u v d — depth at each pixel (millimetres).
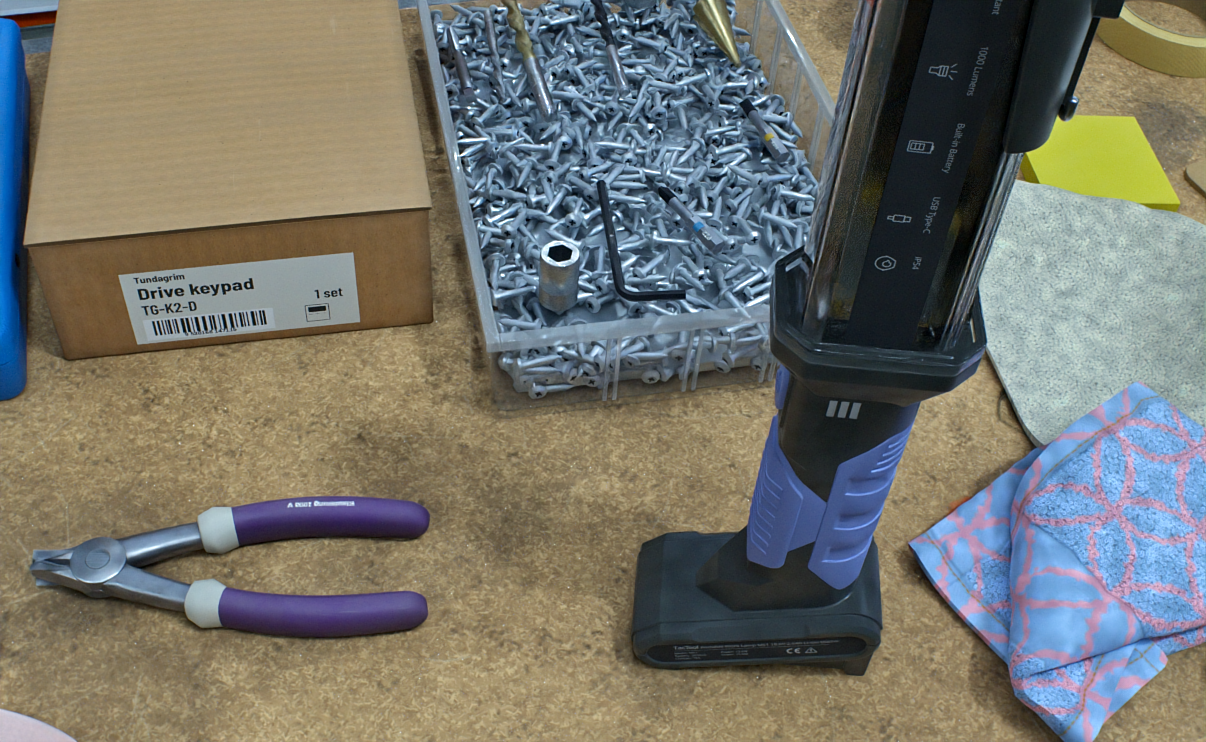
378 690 507
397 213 583
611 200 665
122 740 485
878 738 506
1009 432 614
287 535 544
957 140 338
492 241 648
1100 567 518
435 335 633
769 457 453
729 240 642
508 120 701
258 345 621
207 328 608
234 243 576
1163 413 563
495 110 708
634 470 586
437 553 551
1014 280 666
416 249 600
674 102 729
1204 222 727
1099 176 728
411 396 607
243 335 617
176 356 614
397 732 496
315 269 595
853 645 499
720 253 646
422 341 630
